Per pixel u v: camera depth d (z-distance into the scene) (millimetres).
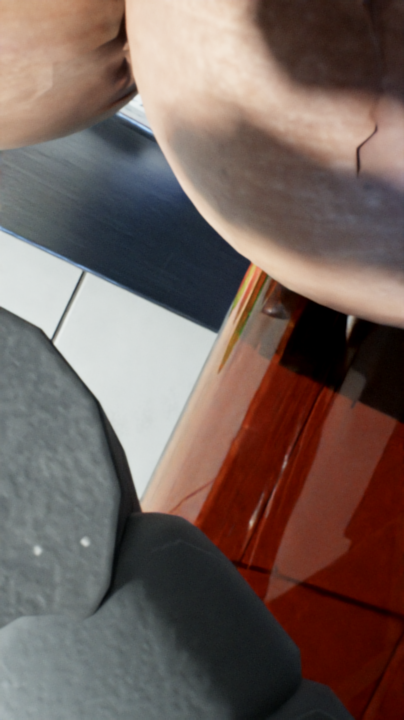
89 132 888
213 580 57
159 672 55
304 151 155
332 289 171
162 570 57
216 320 976
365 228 159
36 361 57
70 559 55
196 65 158
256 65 153
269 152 158
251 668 56
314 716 56
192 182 173
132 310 978
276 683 56
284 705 57
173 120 167
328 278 169
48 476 56
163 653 55
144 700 54
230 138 160
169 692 55
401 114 149
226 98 157
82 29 207
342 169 154
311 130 153
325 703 58
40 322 942
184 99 162
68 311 954
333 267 166
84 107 223
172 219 937
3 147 231
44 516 56
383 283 166
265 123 156
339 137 152
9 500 56
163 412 1014
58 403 56
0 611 55
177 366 1010
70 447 56
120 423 996
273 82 153
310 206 160
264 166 159
